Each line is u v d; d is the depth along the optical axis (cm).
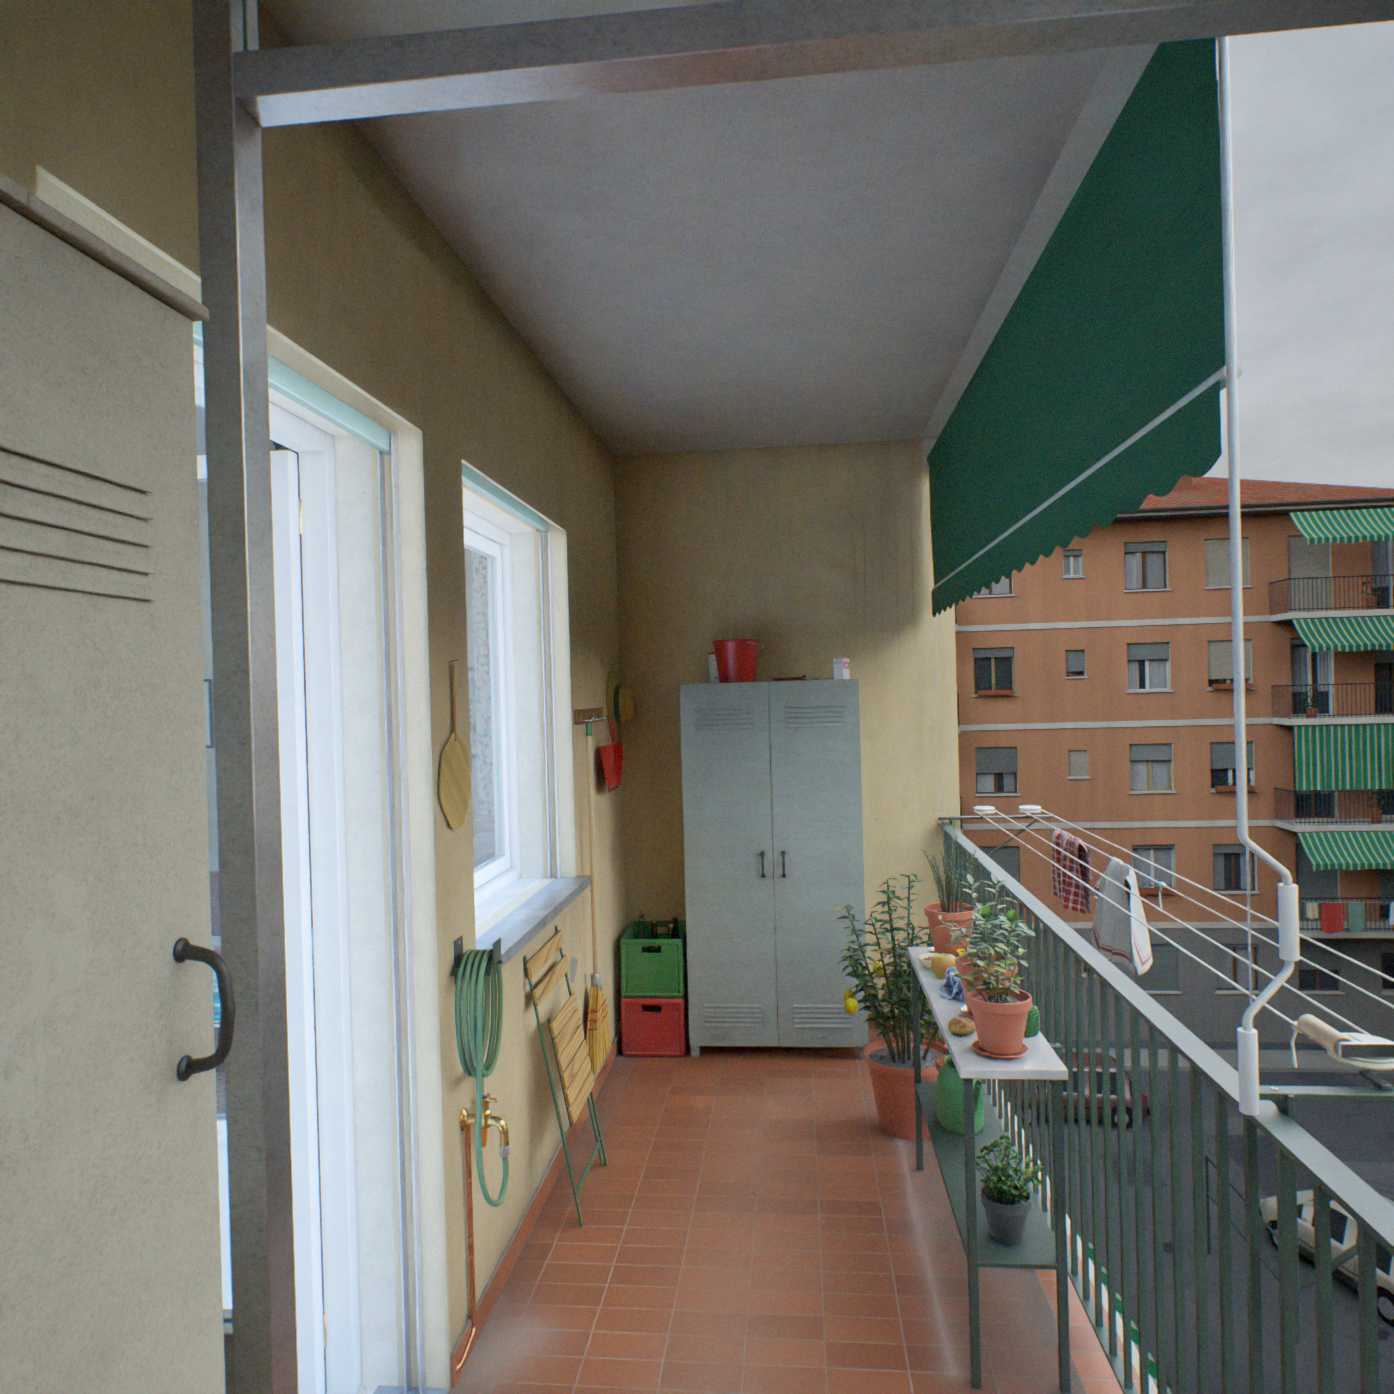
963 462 373.3
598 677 436.7
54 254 70.8
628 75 92.7
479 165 219.7
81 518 72.6
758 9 89.1
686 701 443.0
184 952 82.2
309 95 94.4
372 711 236.7
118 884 75.6
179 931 82.8
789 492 479.2
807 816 437.7
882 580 474.8
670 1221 307.9
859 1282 273.5
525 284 283.5
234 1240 95.4
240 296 94.8
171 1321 80.4
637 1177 336.6
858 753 435.1
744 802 440.6
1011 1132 330.7
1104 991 225.8
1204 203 154.0
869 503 475.2
